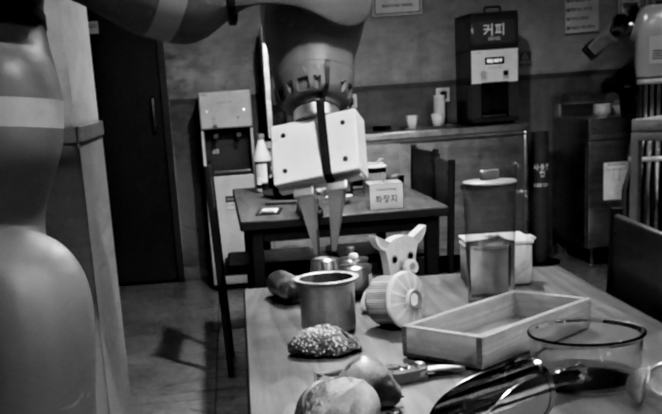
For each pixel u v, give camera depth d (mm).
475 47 5738
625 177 5576
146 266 6432
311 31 1277
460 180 5888
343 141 1275
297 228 3449
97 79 6136
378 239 1866
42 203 1279
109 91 6157
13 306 1168
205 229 6394
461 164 5866
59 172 1568
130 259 6416
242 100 5816
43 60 1202
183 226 6382
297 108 1301
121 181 6293
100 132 1798
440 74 6237
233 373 4241
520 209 5949
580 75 6275
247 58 6154
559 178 6293
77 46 1646
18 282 1171
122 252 6402
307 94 1287
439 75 6238
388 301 1750
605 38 5500
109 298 1775
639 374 1286
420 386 1454
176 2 1220
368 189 3444
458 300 1988
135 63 6125
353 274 1808
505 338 1530
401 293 1757
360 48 6174
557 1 6166
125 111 6191
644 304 1902
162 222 6369
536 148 6040
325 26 1266
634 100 6244
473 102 5813
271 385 1510
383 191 3435
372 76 6219
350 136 1272
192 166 6293
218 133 5991
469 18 5709
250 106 5830
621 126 5722
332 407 1177
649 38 5277
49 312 1180
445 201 3647
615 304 1864
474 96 5805
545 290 2023
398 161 5819
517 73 5786
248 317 1968
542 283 2090
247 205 3854
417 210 3416
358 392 1201
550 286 2056
